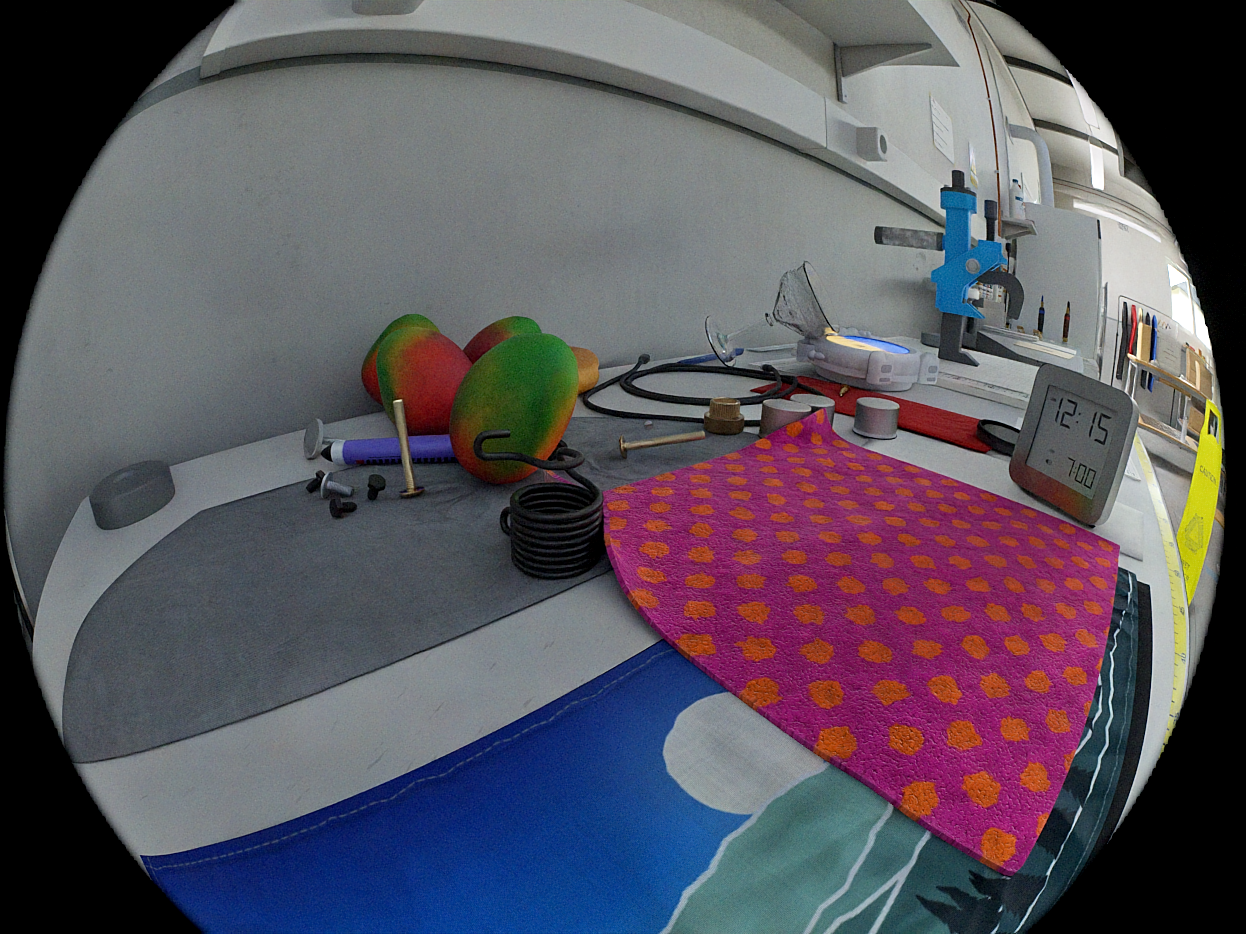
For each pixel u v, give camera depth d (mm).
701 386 531
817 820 101
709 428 375
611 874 92
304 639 161
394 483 293
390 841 95
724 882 89
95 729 92
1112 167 2958
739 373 583
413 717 136
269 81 291
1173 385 2662
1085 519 223
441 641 167
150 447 335
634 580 193
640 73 474
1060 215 1951
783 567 205
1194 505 1099
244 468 327
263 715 128
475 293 510
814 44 726
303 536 231
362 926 72
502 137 465
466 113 430
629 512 252
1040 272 2202
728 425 367
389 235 431
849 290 1018
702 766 121
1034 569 188
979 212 1691
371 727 131
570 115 503
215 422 375
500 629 177
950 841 86
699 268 707
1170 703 88
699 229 685
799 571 201
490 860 94
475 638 172
